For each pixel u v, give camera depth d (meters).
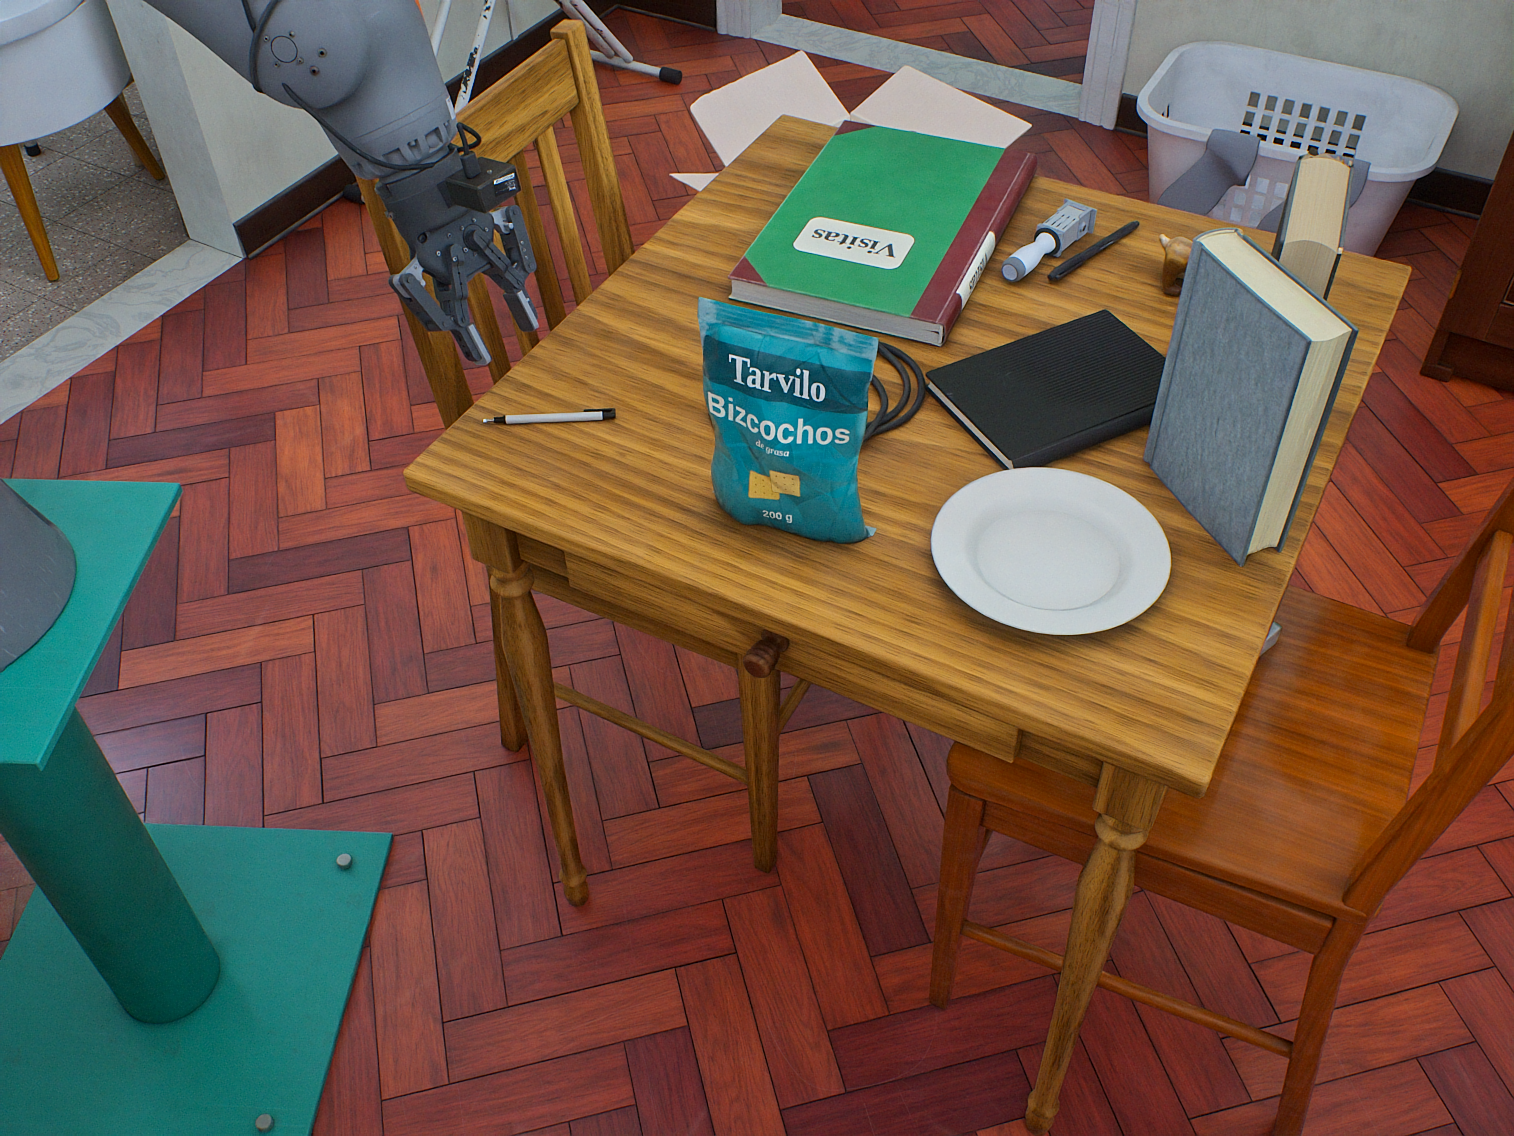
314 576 2.210
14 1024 1.682
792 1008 1.685
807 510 1.156
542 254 1.602
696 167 3.044
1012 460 1.217
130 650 2.112
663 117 3.201
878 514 1.201
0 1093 1.623
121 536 1.300
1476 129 2.735
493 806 1.899
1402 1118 1.575
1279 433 1.049
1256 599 1.122
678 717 1.997
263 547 2.259
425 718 2.007
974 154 1.556
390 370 2.574
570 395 1.324
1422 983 1.687
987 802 1.375
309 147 2.890
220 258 2.845
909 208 1.483
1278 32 2.812
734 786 1.912
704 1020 1.677
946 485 1.224
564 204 1.617
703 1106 1.605
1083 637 1.098
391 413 2.487
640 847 1.848
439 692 2.040
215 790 1.929
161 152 2.758
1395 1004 1.669
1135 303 1.403
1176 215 1.511
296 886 1.805
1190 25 2.894
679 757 1.948
